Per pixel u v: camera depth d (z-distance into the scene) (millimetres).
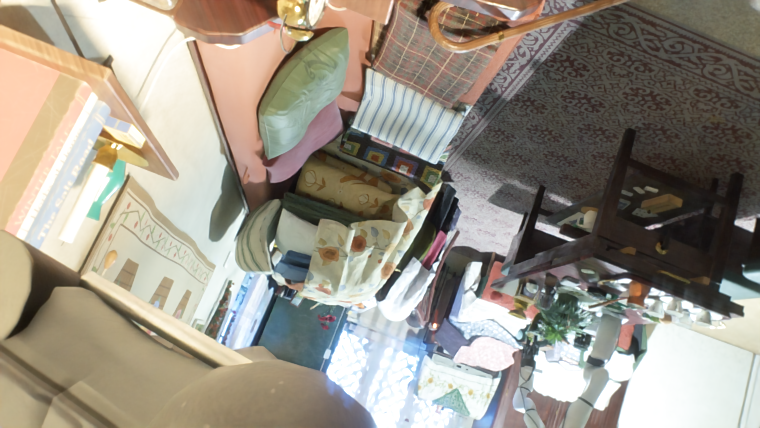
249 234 2502
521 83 2499
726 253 2464
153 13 1175
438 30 1309
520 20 1379
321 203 2548
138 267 1691
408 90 1805
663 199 2581
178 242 2010
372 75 1823
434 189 2491
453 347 5432
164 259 1937
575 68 2269
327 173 2492
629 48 2052
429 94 1732
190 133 1708
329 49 1661
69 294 54
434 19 1312
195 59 1422
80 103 706
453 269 6423
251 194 2557
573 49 2165
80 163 753
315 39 1669
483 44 1330
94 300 55
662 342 5233
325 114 2070
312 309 5812
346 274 2532
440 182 2482
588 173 3072
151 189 1569
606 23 1976
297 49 1811
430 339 6155
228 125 1763
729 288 2609
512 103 2680
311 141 2172
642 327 4987
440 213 3724
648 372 5170
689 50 1957
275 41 1527
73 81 699
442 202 3679
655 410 5103
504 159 3276
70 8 896
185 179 1840
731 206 2512
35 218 717
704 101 2180
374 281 2571
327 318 5057
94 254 1327
